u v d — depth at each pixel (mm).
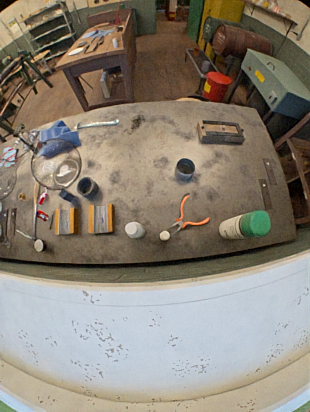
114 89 1516
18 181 525
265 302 161
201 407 102
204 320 160
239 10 789
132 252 468
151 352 151
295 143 963
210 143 542
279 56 863
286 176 1324
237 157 531
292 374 99
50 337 151
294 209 1251
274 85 744
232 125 518
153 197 501
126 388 134
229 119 571
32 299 163
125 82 1227
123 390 133
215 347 150
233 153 534
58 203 501
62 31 1673
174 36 2327
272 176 511
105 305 165
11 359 128
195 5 1295
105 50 819
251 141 548
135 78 1826
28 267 412
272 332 150
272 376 118
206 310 163
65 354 145
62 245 471
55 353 144
